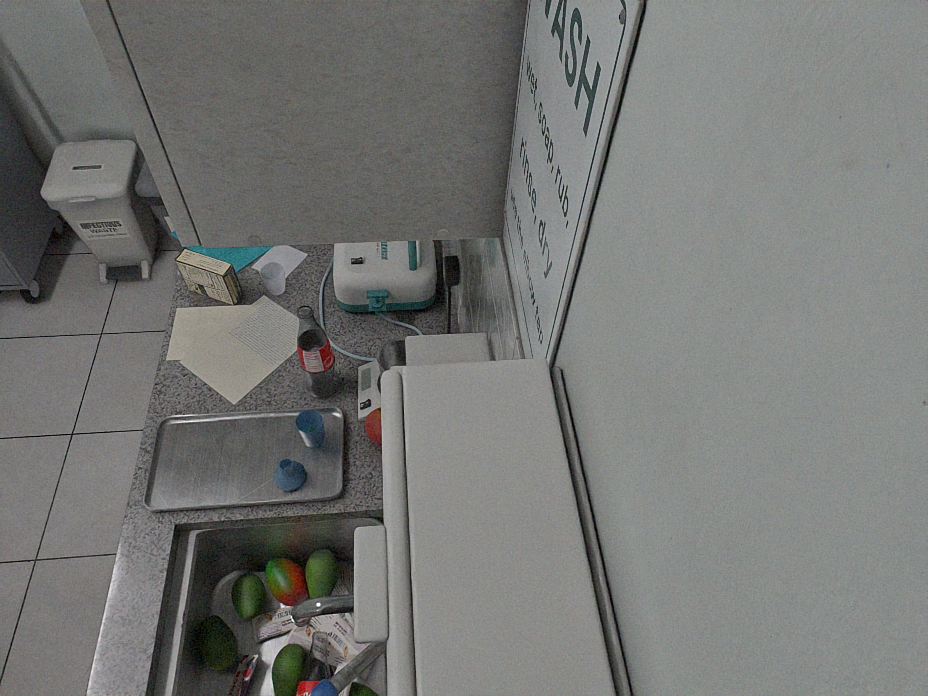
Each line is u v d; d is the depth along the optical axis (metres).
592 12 0.320
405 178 0.593
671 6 0.241
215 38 0.478
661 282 0.263
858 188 0.148
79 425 2.145
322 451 1.121
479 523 0.364
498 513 0.368
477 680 0.318
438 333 1.286
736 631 0.215
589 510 0.378
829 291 0.160
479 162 0.587
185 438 1.125
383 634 0.330
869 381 0.147
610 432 0.340
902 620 0.141
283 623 1.130
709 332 0.224
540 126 0.447
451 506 0.369
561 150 0.393
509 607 0.338
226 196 0.591
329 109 0.532
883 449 0.144
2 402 2.184
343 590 1.149
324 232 0.636
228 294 1.282
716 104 0.211
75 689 1.696
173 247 2.630
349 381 1.212
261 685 1.086
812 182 0.164
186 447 1.115
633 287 0.295
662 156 0.256
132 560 1.004
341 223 0.629
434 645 0.326
